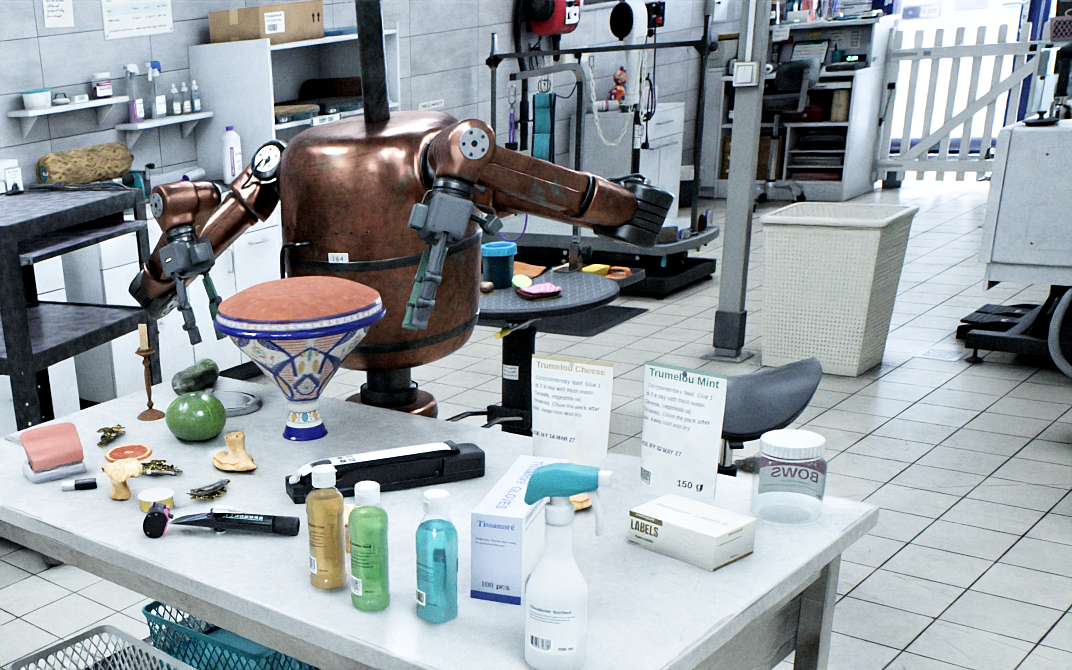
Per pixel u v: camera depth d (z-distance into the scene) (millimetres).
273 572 1684
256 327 2024
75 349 3665
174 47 5344
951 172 8409
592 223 1996
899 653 2791
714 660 1588
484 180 1919
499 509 1502
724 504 1734
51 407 4409
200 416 2195
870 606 3004
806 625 1747
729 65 8144
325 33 5491
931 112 7720
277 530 1788
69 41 4988
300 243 2450
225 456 2106
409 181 2303
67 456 2126
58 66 4982
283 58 5763
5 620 3452
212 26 5290
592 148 7371
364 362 2502
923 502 3526
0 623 3438
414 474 1918
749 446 4078
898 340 4988
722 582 1516
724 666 1615
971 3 8682
